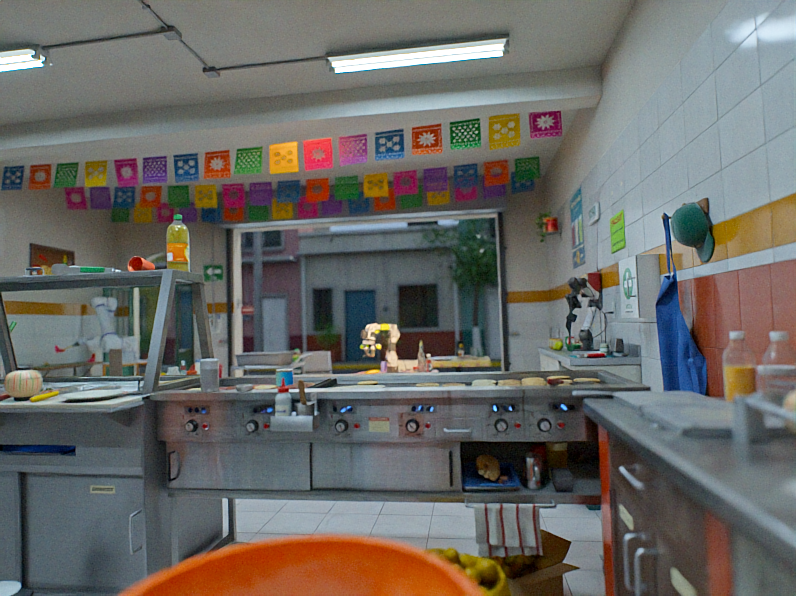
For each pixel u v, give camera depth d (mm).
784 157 1609
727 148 1959
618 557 1511
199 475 1995
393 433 1875
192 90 3869
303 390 1789
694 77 2207
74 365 6023
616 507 1518
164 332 2101
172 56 3372
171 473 2011
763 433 1040
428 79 3823
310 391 1884
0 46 3158
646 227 2882
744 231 1864
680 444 1054
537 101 3752
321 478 1944
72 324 6418
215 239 7093
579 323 4712
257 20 3009
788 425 983
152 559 1958
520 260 6512
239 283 7194
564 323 5443
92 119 4229
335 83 3841
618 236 3408
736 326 1946
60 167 5044
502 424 1798
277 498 1971
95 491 1997
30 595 1750
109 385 2356
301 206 6381
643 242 2940
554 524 2882
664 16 2513
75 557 1998
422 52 3353
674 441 1081
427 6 2929
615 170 3421
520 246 6520
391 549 959
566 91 3707
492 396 1793
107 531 1984
